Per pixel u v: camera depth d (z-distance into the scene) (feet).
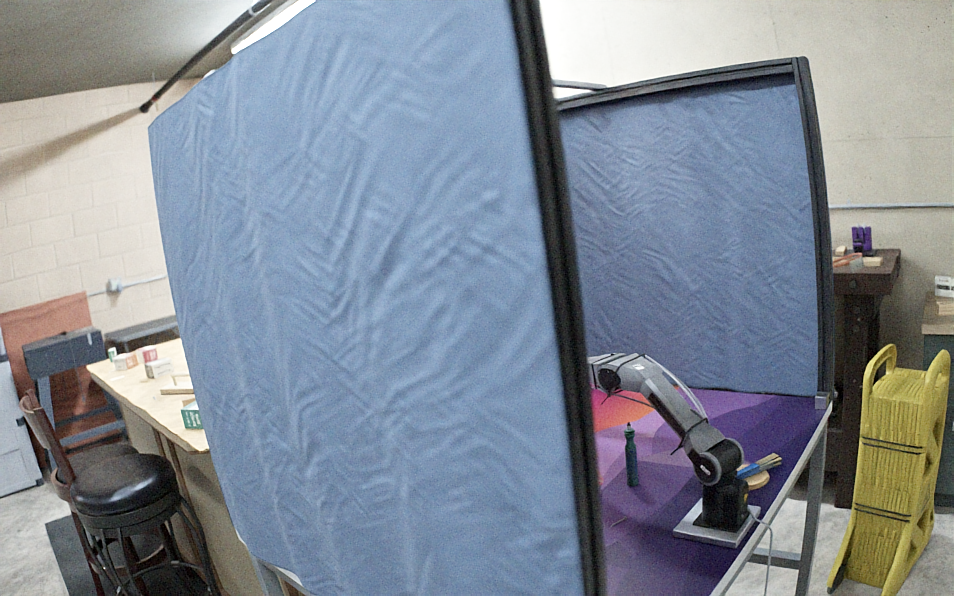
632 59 9.999
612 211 6.364
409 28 1.905
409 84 1.956
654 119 5.800
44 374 10.717
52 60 9.978
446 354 2.091
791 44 8.070
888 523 5.223
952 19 6.163
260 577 4.360
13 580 7.096
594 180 6.433
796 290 5.195
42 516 9.399
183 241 3.539
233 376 3.468
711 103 5.381
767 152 5.119
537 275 1.802
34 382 11.647
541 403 1.901
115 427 11.930
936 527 5.887
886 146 7.437
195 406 5.002
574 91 10.932
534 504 2.015
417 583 2.616
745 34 8.538
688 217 5.776
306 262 2.632
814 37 7.777
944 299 6.761
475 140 1.842
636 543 3.581
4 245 11.604
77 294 13.220
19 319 11.912
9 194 11.632
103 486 5.103
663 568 3.260
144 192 14.673
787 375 5.411
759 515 3.569
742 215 5.407
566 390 1.861
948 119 6.608
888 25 6.874
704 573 3.119
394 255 2.161
